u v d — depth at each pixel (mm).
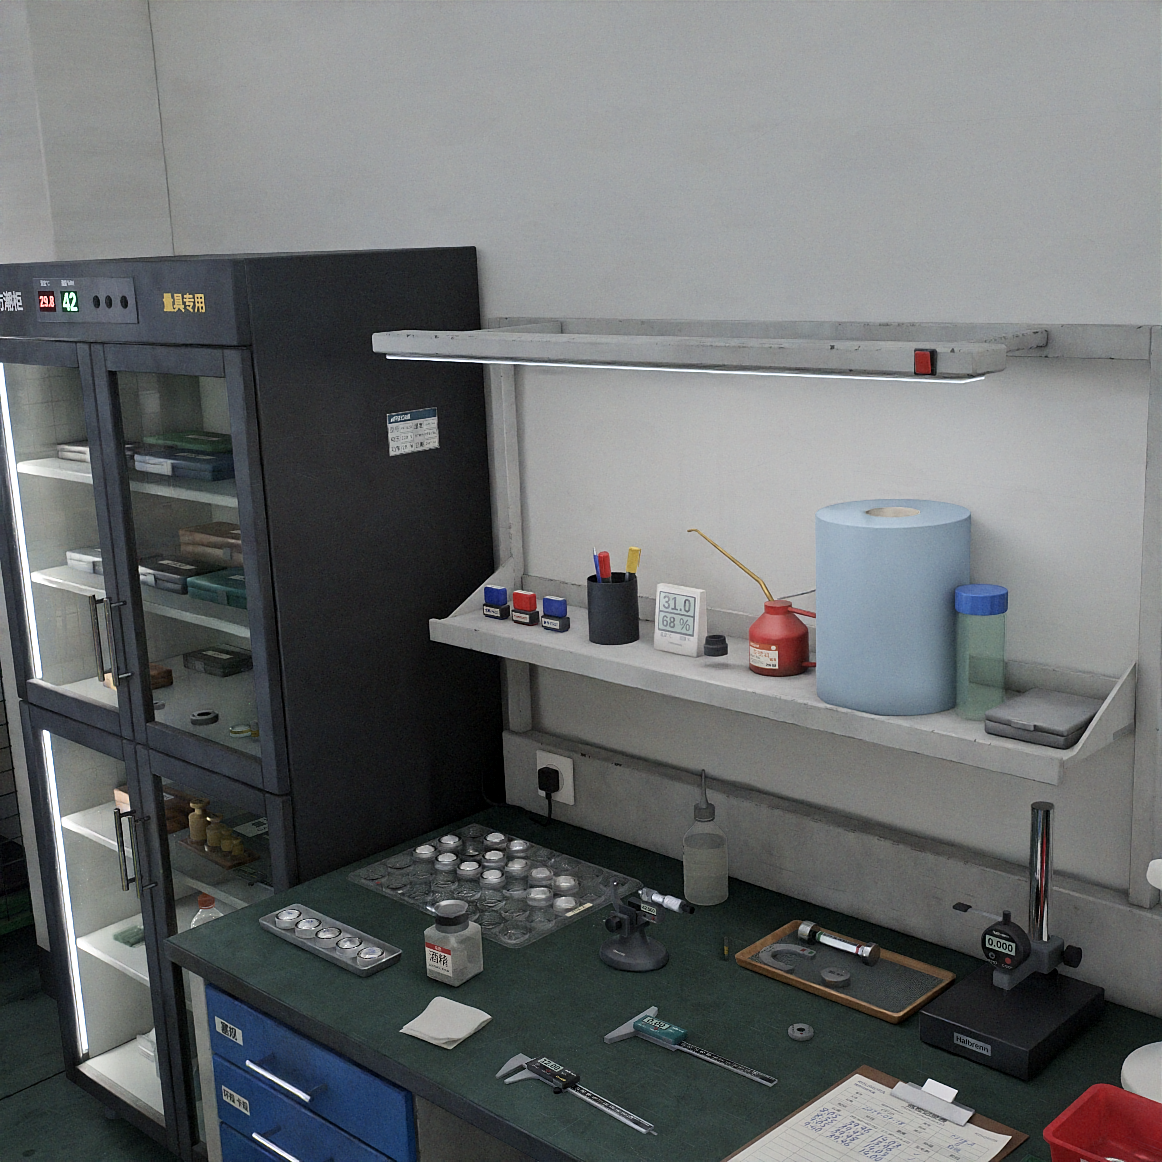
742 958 2157
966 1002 1954
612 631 2380
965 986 1994
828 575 2007
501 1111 1837
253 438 2371
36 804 3139
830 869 2312
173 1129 2987
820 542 2018
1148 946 1973
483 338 2173
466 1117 1871
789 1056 1930
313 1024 2076
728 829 2441
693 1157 1732
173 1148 3002
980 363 1653
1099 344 1877
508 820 2736
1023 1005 1941
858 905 2288
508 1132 1817
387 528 2584
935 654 1979
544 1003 2087
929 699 1990
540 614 2594
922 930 2215
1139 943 1981
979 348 1654
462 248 2626
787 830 2356
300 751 2512
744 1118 1802
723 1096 1849
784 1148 1735
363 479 2535
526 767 2754
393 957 2210
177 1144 2987
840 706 2028
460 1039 2000
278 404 2395
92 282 2588
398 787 2676
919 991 2064
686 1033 1965
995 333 1969
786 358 1815
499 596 2559
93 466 2710
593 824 2659
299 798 2522
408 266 2547
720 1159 1726
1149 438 1856
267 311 2360
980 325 1983
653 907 2147
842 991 2072
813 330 2162
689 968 2167
